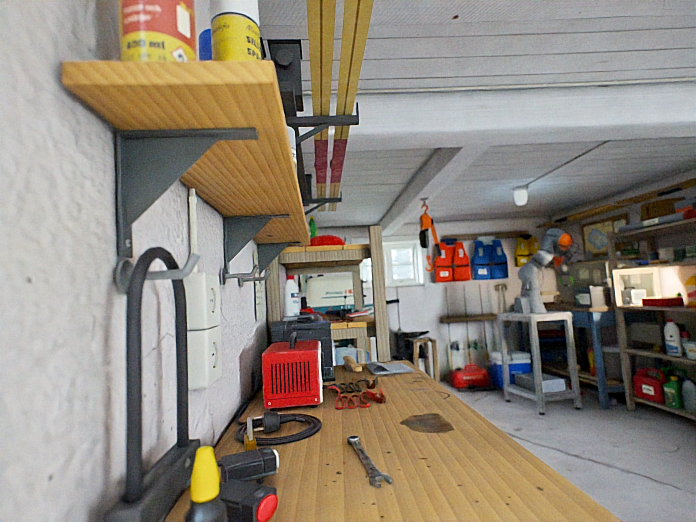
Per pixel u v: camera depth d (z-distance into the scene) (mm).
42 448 297
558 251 3755
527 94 1720
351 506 479
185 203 634
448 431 707
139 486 341
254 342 1183
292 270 2360
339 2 1116
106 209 397
